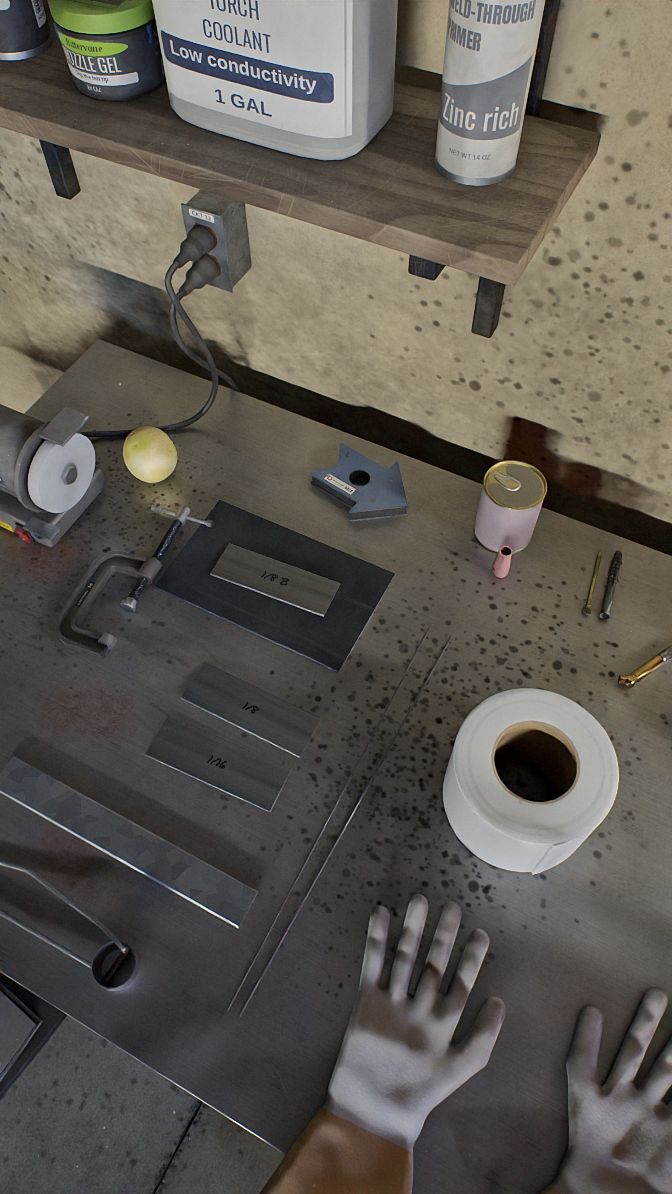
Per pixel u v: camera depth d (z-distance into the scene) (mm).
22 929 788
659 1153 682
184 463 1103
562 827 731
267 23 597
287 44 602
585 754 767
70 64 712
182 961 772
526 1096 713
